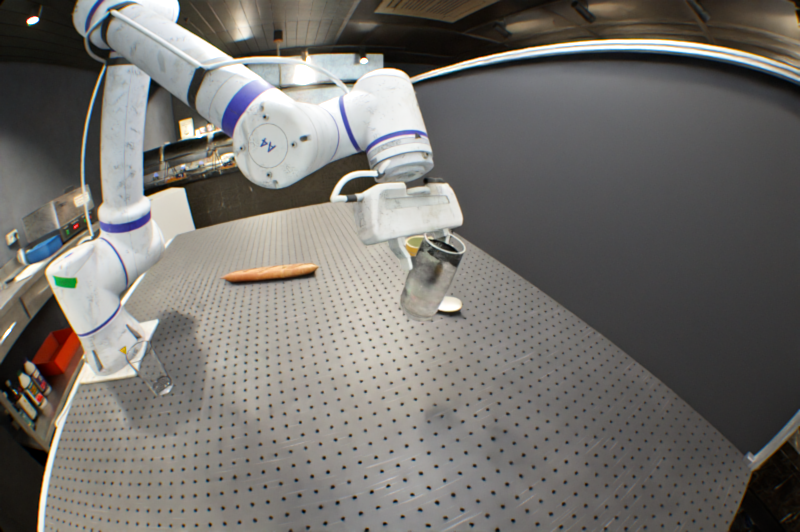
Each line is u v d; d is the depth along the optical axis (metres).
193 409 0.390
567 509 0.257
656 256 0.411
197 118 3.845
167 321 0.605
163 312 0.638
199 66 0.219
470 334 0.596
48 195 0.984
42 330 0.844
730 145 0.224
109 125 0.329
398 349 0.561
